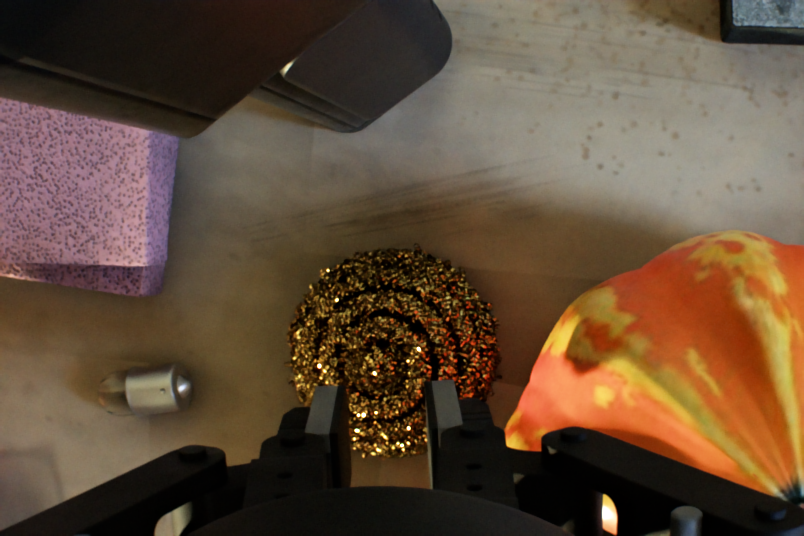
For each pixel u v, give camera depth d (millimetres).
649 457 173
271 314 319
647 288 232
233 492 180
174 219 323
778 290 209
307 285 317
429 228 311
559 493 181
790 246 241
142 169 293
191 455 180
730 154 296
